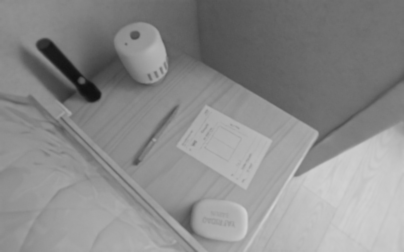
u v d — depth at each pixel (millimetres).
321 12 431
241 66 729
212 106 429
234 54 706
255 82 745
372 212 1012
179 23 633
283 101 723
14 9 316
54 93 441
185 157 386
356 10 389
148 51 358
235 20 594
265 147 386
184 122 416
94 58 470
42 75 401
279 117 412
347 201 1037
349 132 608
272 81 683
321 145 742
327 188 1067
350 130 600
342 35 438
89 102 441
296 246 965
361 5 379
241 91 442
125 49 355
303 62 551
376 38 402
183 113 425
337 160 1126
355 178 1082
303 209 1030
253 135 398
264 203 346
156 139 396
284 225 1004
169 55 493
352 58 460
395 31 375
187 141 398
